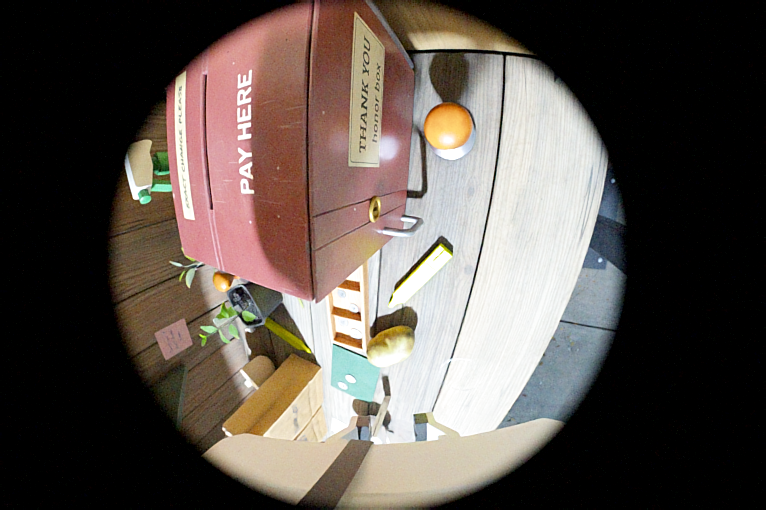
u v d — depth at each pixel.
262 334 0.570
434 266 0.312
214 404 0.550
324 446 0.105
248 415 0.380
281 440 0.109
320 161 0.112
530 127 0.218
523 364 0.312
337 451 0.100
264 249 0.140
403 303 0.364
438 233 0.306
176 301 0.436
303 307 0.464
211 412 0.539
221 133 0.124
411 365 0.401
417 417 0.143
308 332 0.486
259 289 0.428
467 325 0.331
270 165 0.117
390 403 0.463
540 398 1.192
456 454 0.089
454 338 0.348
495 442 0.091
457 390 0.379
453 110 0.186
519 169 0.239
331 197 0.129
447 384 0.383
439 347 0.365
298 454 0.097
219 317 0.387
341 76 0.110
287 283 0.141
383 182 0.204
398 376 0.424
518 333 0.301
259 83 0.103
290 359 0.522
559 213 0.234
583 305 0.941
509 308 0.297
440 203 0.292
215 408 0.554
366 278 0.366
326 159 0.117
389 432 0.507
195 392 0.490
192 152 0.142
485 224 0.299
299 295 0.140
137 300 0.350
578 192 0.216
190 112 0.131
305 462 0.091
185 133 0.140
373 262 0.361
